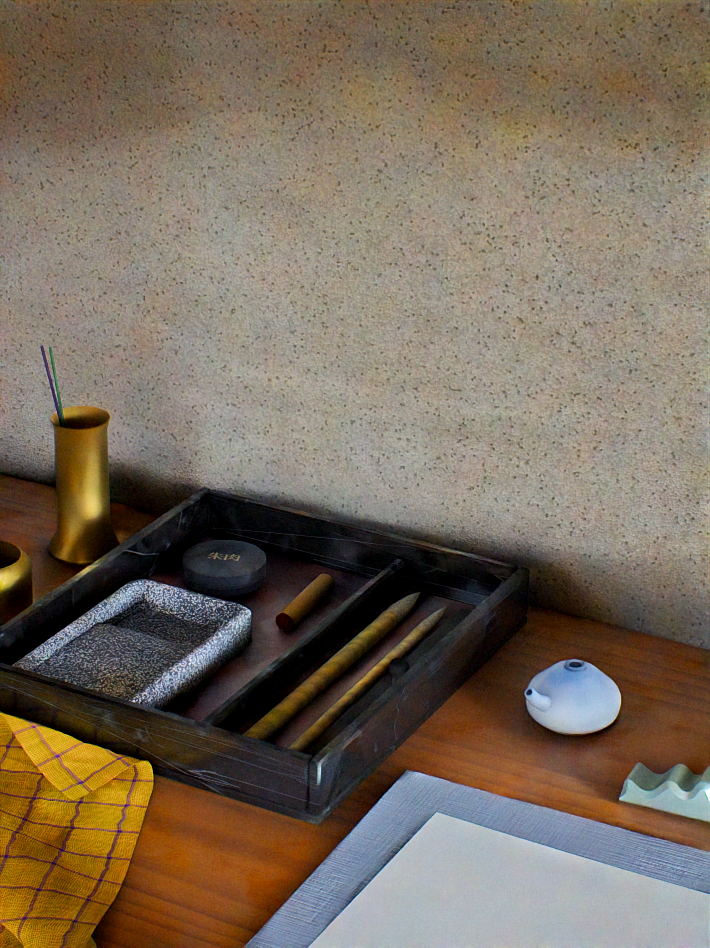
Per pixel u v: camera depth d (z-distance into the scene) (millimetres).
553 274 1403
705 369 1380
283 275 1489
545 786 1297
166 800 1277
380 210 1441
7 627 1369
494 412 1455
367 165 1434
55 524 1579
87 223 1544
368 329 1475
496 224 1408
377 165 1430
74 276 1564
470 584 1467
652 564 1442
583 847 1239
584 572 1466
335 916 1179
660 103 1333
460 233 1421
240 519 1534
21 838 1220
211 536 1551
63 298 1575
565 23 1342
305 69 1429
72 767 1294
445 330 1450
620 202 1366
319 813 1255
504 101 1377
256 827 1255
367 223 1448
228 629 1394
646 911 1187
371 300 1466
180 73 1471
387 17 1392
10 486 1631
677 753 1331
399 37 1393
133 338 1560
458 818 1262
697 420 1394
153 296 1541
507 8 1355
